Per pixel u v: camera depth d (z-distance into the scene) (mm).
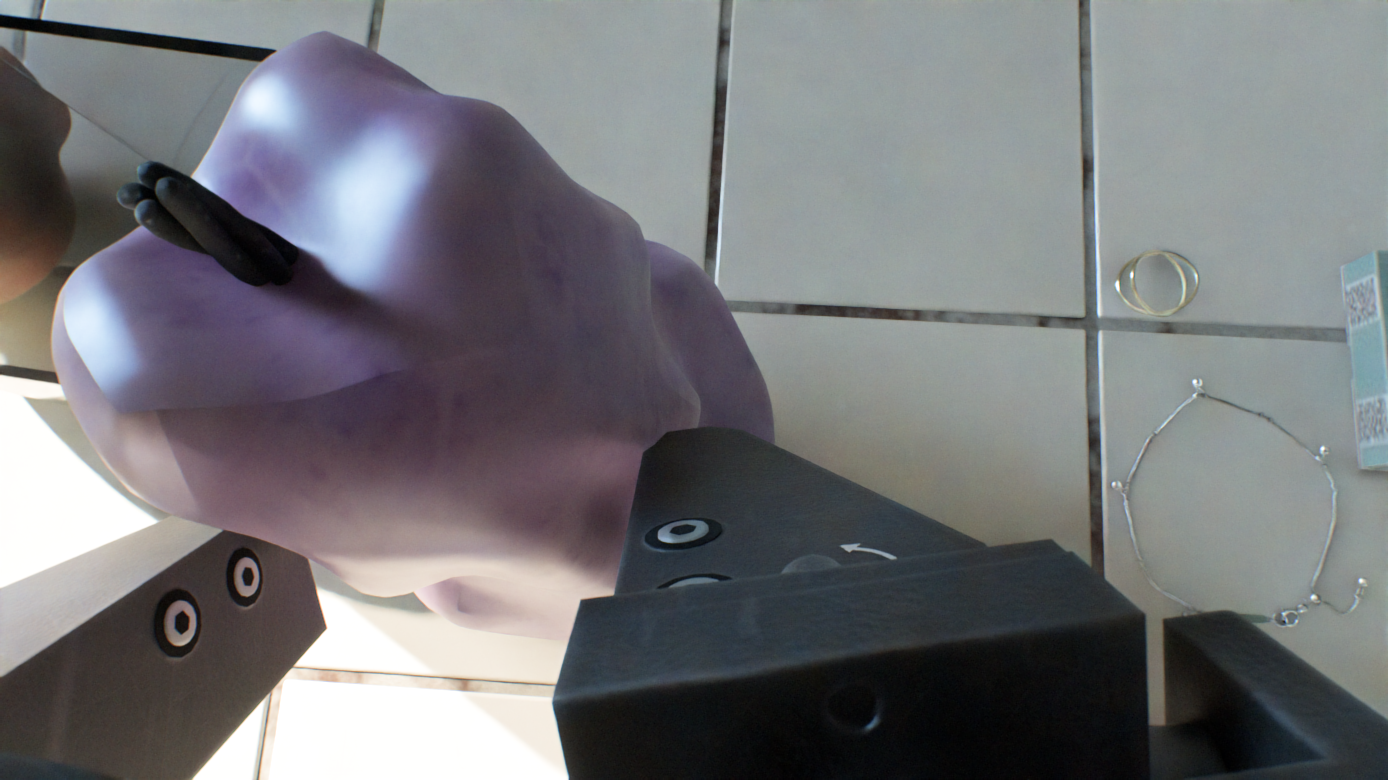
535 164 97
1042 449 227
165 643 97
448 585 160
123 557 107
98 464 233
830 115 247
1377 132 242
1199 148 242
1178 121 244
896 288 236
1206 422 227
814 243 240
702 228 241
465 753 216
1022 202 240
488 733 217
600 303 102
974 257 238
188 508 92
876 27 252
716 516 89
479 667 220
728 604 54
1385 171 240
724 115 249
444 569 106
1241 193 239
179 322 87
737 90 249
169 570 100
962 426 229
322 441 87
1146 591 219
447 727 217
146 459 87
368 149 94
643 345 119
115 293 88
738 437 120
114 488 231
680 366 157
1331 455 225
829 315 237
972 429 229
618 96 250
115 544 114
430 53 254
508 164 94
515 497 97
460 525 95
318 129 96
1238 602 218
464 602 163
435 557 99
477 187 91
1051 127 244
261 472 87
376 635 222
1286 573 219
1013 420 229
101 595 93
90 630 87
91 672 86
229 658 109
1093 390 231
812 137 246
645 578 76
